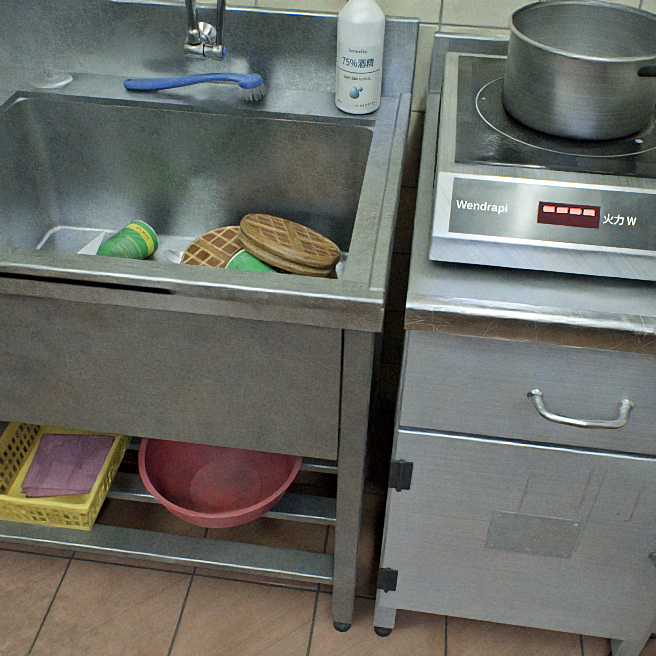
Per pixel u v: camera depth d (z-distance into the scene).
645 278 0.910
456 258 0.928
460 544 1.197
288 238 1.272
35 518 1.430
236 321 0.979
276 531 1.622
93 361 1.062
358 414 1.069
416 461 1.086
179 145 1.356
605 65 0.902
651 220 0.891
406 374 0.982
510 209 0.905
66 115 1.350
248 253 1.256
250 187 1.390
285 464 1.492
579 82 0.921
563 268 0.916
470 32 1.289
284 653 1.425
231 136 1.332
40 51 1.380
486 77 1.119
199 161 1.371
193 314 0.981
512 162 0.930
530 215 0.903
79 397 1.114
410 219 1.536
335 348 0.986
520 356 0.937
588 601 1.248
